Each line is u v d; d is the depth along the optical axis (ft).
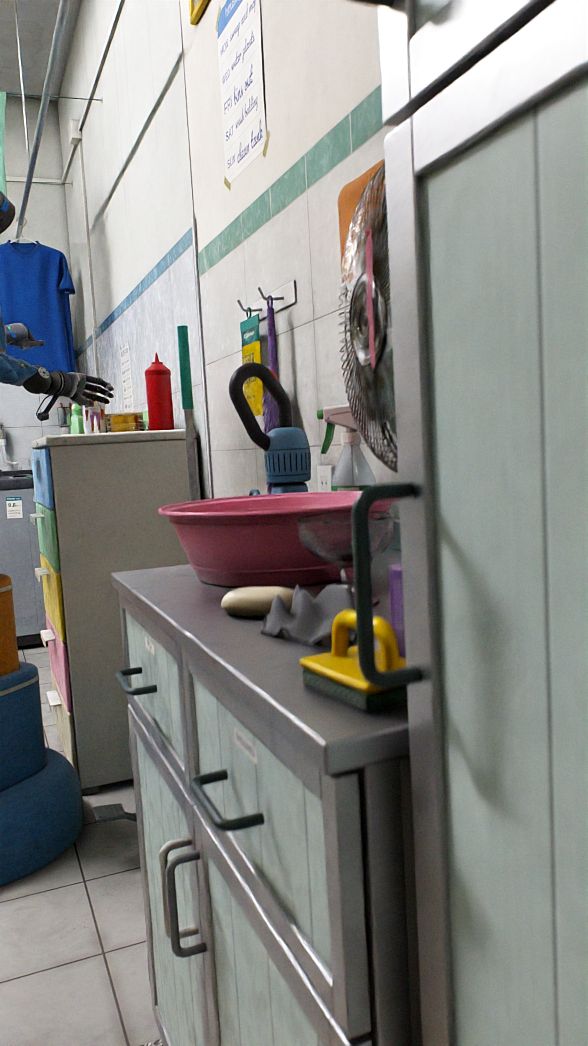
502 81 1.165
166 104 8.064
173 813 3.379
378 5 1.418
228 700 2.358
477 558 1.363
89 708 7.710
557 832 1.231
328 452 5.176
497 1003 1.431
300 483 4.911
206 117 6.930
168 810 3.477
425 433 1.460
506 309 1.230
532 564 1.228
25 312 13.900
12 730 6.626
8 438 15.472
